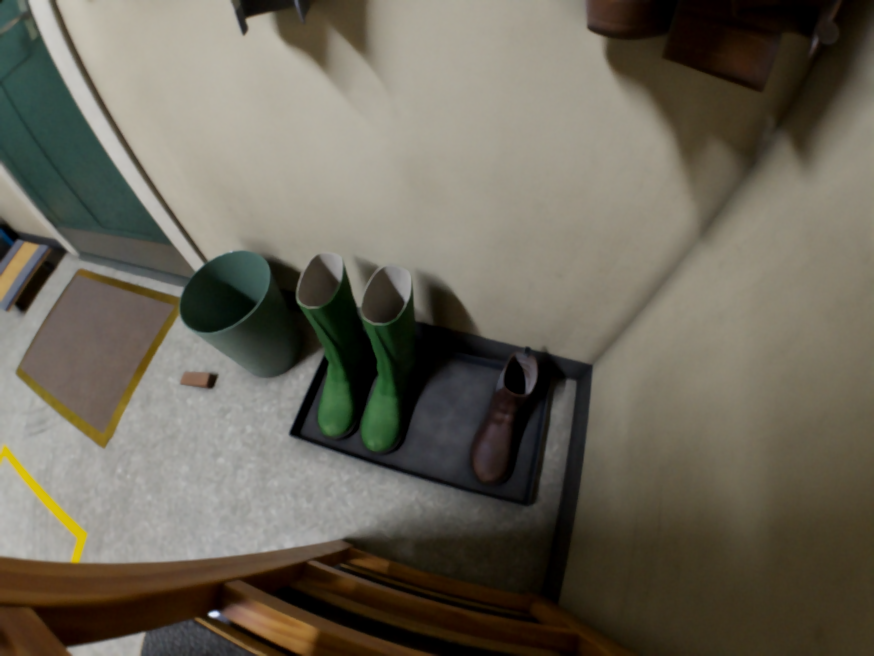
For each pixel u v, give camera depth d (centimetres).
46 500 69.0
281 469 81.3
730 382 32.7
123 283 109.7
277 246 77.4
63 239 107.5
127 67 38.0
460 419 88.2
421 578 64.8
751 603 19.4
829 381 19.1
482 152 44.8
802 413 21.4
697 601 26.0
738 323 33.2
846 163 17.4
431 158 47.8
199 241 84.1
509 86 35.6
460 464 82.8
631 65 28.9
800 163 23.7
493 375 94.1
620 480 53.6
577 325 73.3
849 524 13.5
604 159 40.1
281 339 83.3
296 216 66.4
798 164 24.0
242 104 44.6
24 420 80.5
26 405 83.4
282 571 36.2
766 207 29.7
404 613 40.7
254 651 20.2
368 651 22.3
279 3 29.8
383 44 34.0
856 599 10.2
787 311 25.5
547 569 70.9
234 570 27.8
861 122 14.6
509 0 26.8
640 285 57.4
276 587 35.1
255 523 74.5
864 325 16.1
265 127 48.1
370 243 68.5
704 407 36.6
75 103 44.8
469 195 52.0
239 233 76.4
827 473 17.1
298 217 66.5
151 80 40.8
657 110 32.1
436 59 34.6
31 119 48.4
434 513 77.6
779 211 27.5
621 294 61.0
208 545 70.7
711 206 39.7
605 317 68.1
